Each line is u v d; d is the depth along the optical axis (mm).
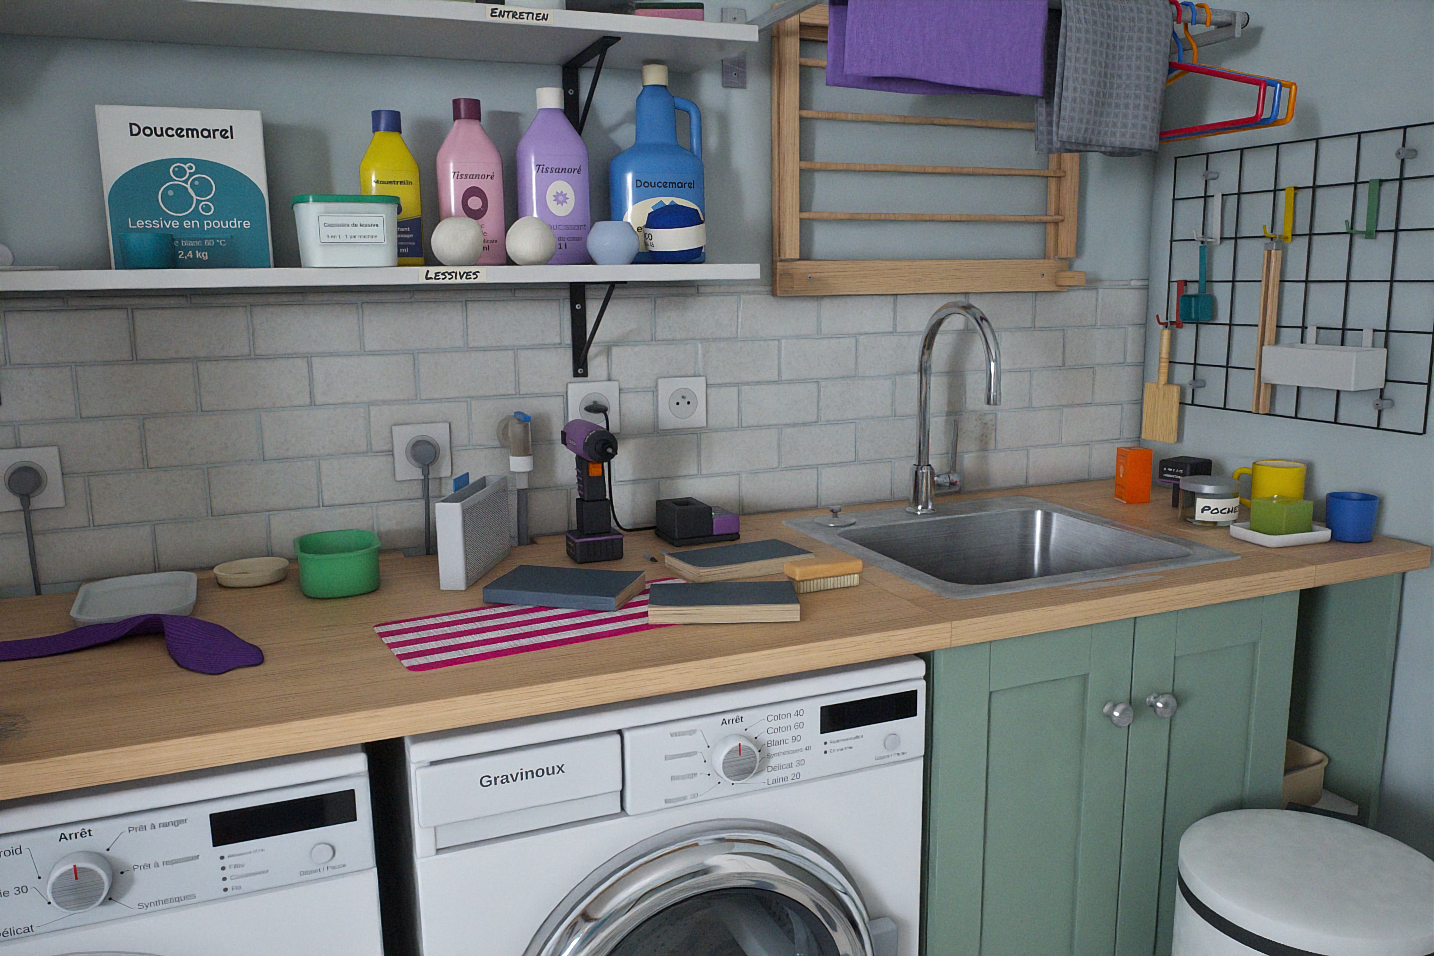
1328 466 1814
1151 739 1479
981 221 1979
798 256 1803
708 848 1201
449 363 1658
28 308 1439
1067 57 1595
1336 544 1633
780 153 1780
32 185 1418
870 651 1257
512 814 1151
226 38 1430
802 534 1745
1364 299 1729
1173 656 1470
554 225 1577
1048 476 2128
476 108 1529
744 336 1836
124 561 1530
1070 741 1434
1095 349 2123
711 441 1844
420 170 1599
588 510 1579
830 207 1860
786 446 1899
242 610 1375
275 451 1584
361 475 1635
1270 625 1533
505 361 1690
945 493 2044
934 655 1338
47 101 1410
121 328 1483
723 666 1187
